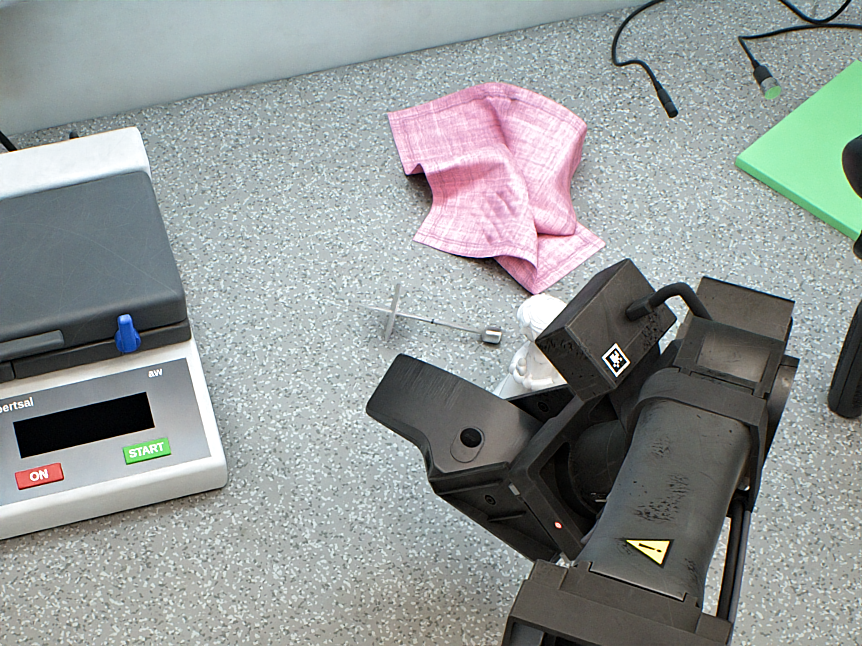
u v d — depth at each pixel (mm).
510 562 1174
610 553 701
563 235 1341
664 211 1356
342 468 1223
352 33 1441
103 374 1193
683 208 1358
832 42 1463
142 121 1433
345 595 1163
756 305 922
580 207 1362
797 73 1442
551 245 1338
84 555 1188
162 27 1380
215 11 1381
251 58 1433
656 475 751
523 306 1158
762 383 808
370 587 1166
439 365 1274
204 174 1395
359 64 1465
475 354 1279
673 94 1432
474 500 1035
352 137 1415
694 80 1441
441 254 1337
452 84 1447
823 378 1256
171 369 1197
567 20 1489
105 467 1180
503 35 1480
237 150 1410
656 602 680
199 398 1195
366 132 1417
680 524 726
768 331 915
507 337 1288
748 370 825
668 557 705
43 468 1173
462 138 1408
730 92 1431
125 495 1187
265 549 1186
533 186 1327
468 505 1043
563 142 1339
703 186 1371
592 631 661
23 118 1421
